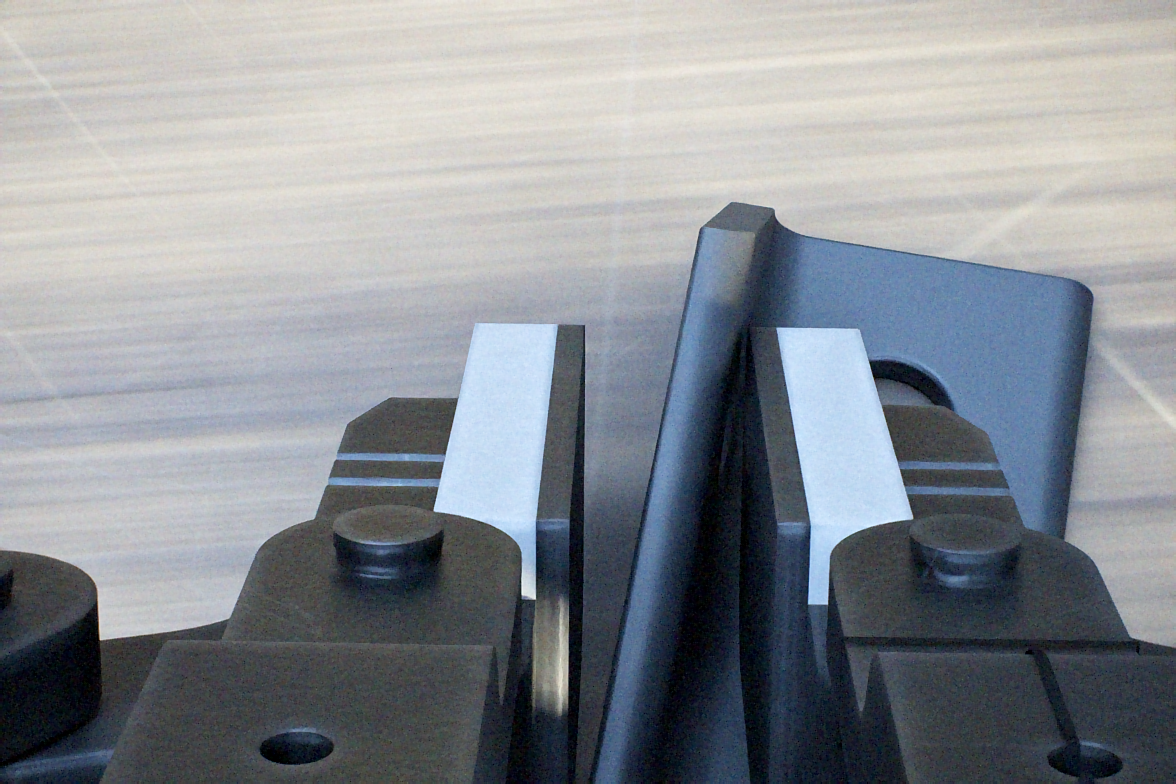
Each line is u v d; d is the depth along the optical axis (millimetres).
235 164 182
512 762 115
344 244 179
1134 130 182
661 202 180
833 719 115
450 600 110
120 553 169
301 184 181
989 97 183
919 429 148
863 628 108
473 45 186
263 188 181
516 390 142
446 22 187
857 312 172
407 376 174
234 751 85
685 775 157
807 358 148
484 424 136
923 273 173
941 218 179
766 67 185
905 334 171
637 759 136
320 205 180
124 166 182
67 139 183
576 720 147
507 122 183
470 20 187
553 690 125
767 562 130
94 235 180
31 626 107
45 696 107
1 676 104
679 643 142
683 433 144
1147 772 84
